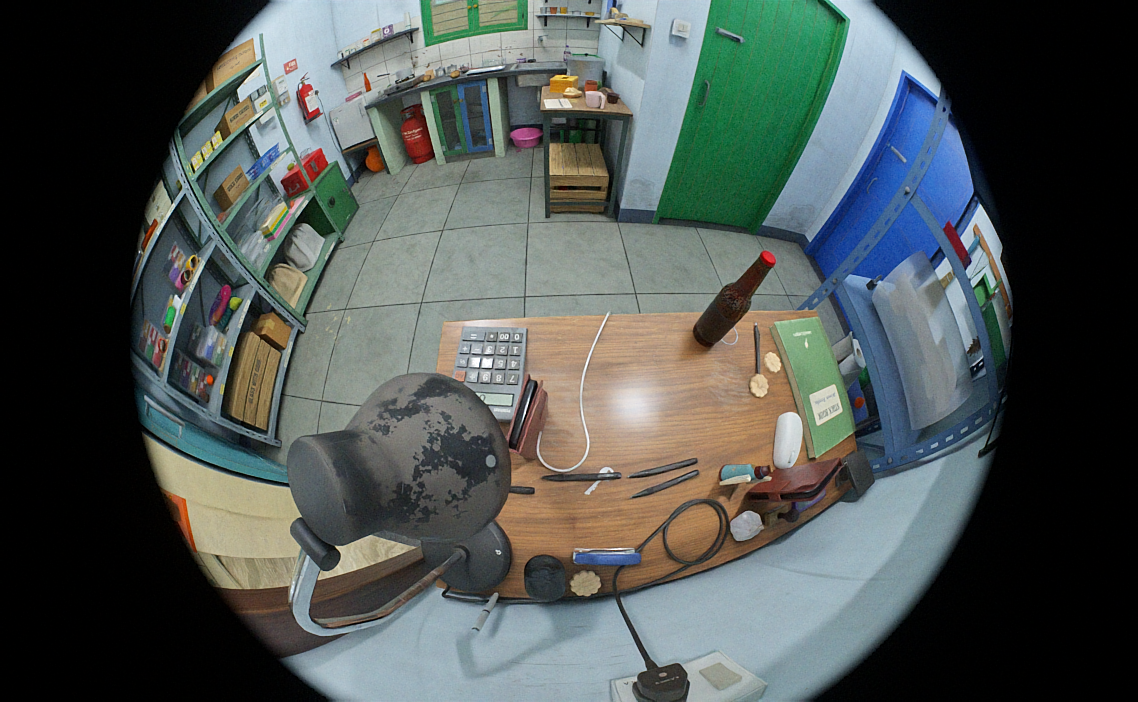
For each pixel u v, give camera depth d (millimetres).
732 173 1457
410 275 1507
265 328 933
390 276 1502
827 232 1573
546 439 420
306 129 1163
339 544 57
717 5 485
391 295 1432
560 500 374
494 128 1953
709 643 126
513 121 2354
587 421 438
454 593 294
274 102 494
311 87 878
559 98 1224
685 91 968
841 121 809
